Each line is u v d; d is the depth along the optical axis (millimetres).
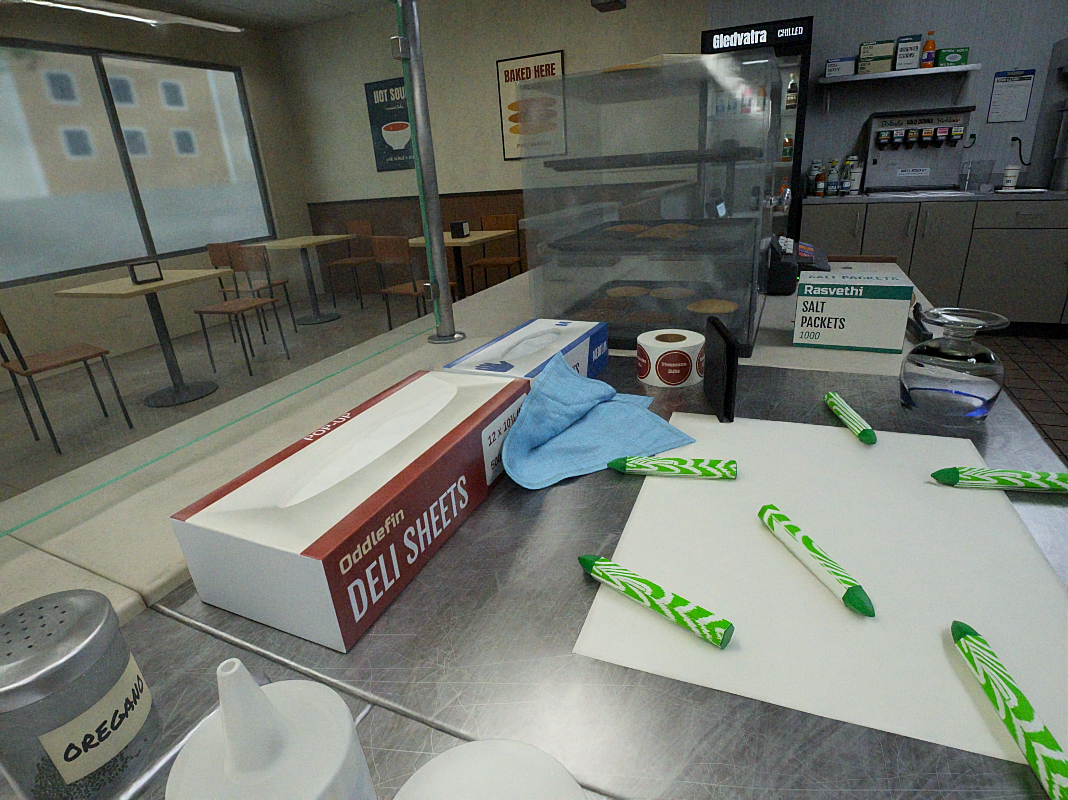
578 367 734
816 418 622
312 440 481
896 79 3819
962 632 316
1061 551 391
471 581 411
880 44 3629
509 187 5301
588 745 286
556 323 830
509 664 338
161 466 587
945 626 338
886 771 260
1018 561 385
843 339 823
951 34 3605
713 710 299
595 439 609
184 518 376
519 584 404
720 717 295
